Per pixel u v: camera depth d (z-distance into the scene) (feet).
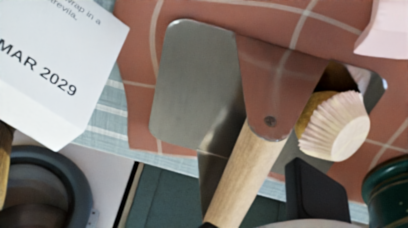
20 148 5.861
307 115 1.131
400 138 1.294
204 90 1.279
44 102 0.968
